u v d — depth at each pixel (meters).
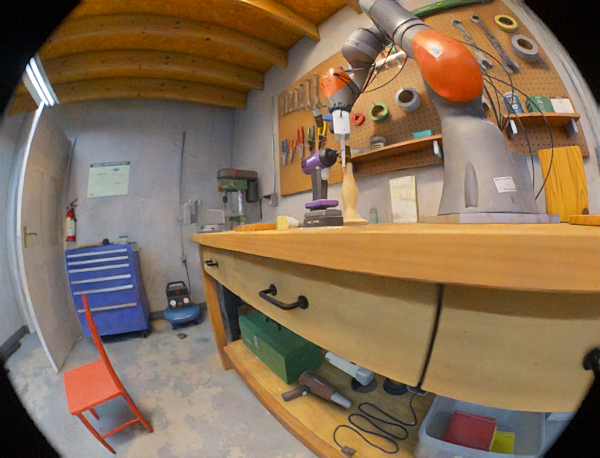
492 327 0.109
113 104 1.083
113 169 1.260
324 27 0.863
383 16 0.278
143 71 0.945
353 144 0.881
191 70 1.048
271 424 0.619
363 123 0.815
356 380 0.689
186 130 1.759
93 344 0.849
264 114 1.546
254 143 1.712
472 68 0.179
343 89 0.562
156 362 0.945
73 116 0.747
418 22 0.230
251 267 0.468
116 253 1.050
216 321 0.997
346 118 0.597
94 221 1.163
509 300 0.098
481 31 0.214
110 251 1.000
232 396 0.790
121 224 1.379
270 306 0.414
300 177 1.210
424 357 0.165
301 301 0.315
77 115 0.784
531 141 0.269
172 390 0.732
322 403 0.589
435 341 0.157
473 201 0.266
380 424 0.434
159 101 1.466
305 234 0.229
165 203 1.697
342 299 0.256
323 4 0.672
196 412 0.620
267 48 1.078
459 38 0.315
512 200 0.198
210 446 0.435
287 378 0.708
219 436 0.504
